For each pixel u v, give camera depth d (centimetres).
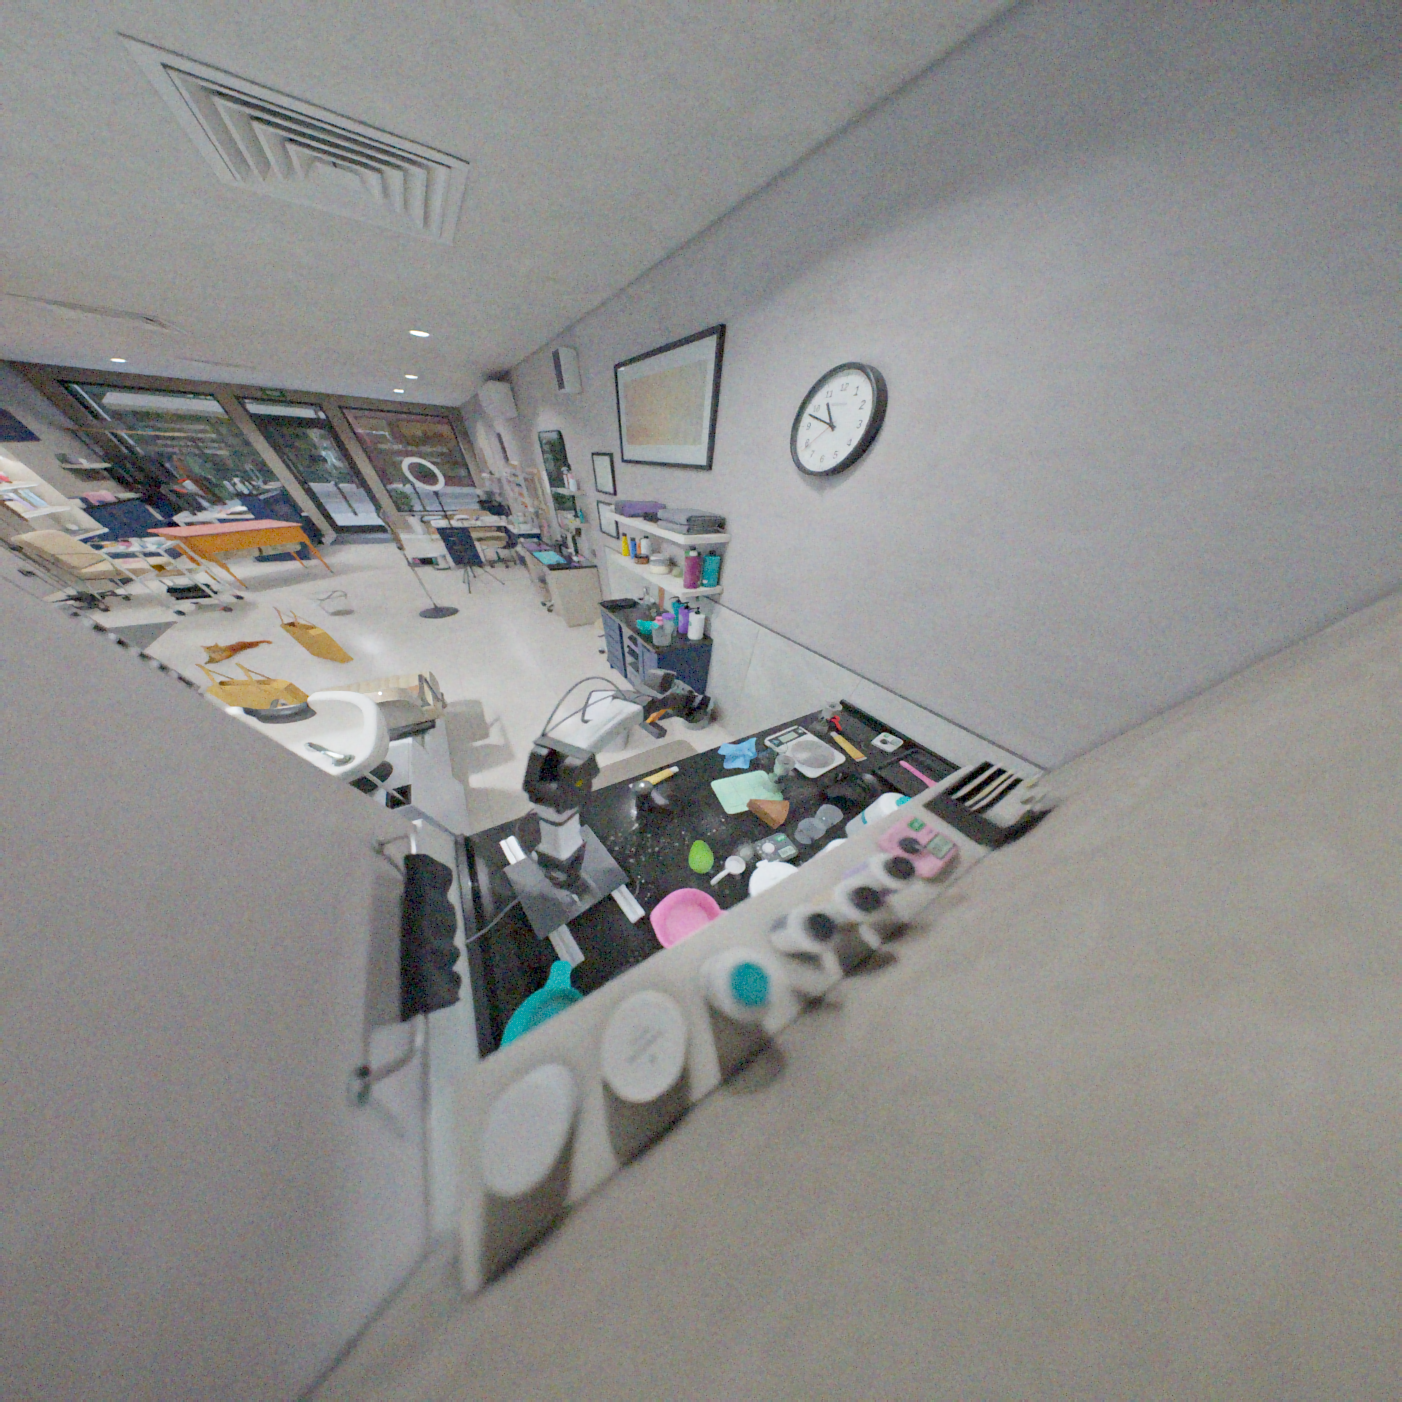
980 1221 9.4
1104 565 68.7
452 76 68.7
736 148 80.6
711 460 146.5
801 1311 9.9
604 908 71.8
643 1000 29.7
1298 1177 6.9
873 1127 14.7
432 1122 38.7
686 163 85.5
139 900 24.7
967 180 63.8
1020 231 61.2
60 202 115.3
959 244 67.6
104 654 29.8
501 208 105.4
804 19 56.7
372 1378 19.4
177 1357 17.9
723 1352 10.1
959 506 84.0
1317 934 11.1
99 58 69.4
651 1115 27.1
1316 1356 5.3
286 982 31.6
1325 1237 6.1
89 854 23.3
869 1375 7.9
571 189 96.2
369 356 297.1
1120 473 62.7
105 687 28.7
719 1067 29.5
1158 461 59.0
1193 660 64.4
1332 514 49.2
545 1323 15.4
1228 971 11.7
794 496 121.1
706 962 35.4
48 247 145.3
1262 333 48.3
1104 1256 7.5
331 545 600.4
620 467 216.6
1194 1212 7.3
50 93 77.3
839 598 122.5
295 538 432.5
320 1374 22.4
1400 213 39.7
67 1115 18.1
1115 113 50.5
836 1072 20.2
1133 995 13.1
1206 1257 6.7
